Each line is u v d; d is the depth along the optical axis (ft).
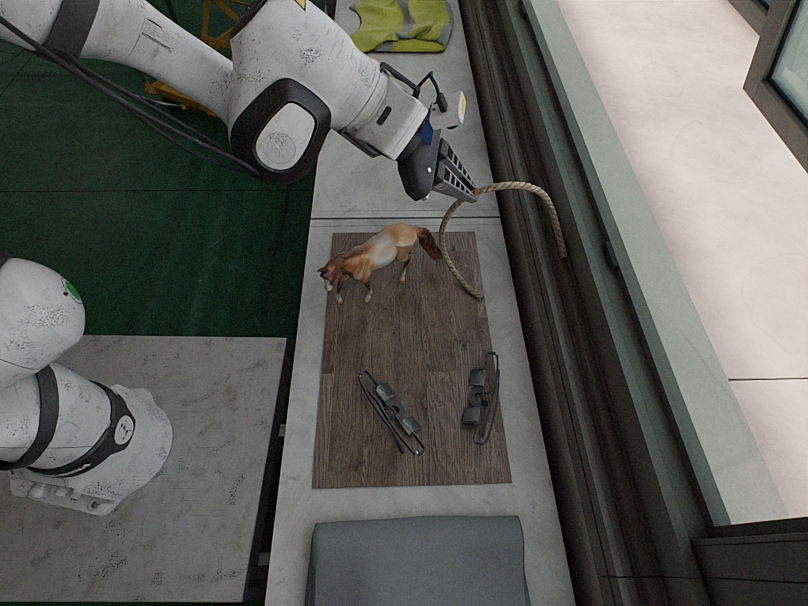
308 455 1.980
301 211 6.125
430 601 1.621
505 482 1.928
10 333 1.181
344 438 2.015
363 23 4.045
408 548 1.671
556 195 2.318
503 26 3.338
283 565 1.749
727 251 3.933
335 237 2.664
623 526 1.575
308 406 2.102
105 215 6.004
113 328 5.069
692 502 1.442
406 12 4.061
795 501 2.814
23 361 1.234
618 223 2.402
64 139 6.835
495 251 2.644
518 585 1.682
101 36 1.266
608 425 1.724
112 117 7.155
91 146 6.761
